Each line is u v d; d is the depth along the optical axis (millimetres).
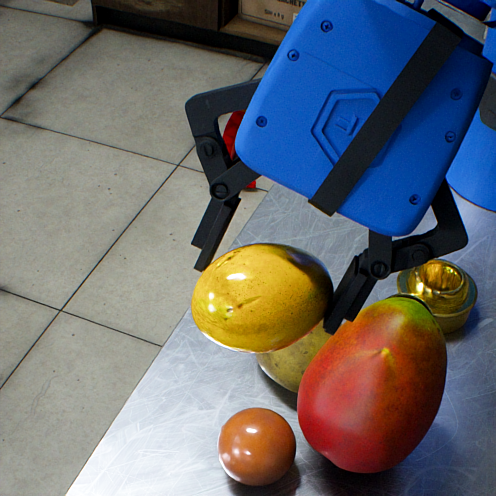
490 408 704
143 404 693
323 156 388
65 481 1648
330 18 356
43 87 2433
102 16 2656
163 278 1974
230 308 419
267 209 837
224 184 419
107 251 2023
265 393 704
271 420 616
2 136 2284
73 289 1945
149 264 1999
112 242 2040
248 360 723
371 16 353
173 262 2006
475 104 372
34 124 2320
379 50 359
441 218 419
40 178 2177
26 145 2261
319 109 377
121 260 2004
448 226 421
